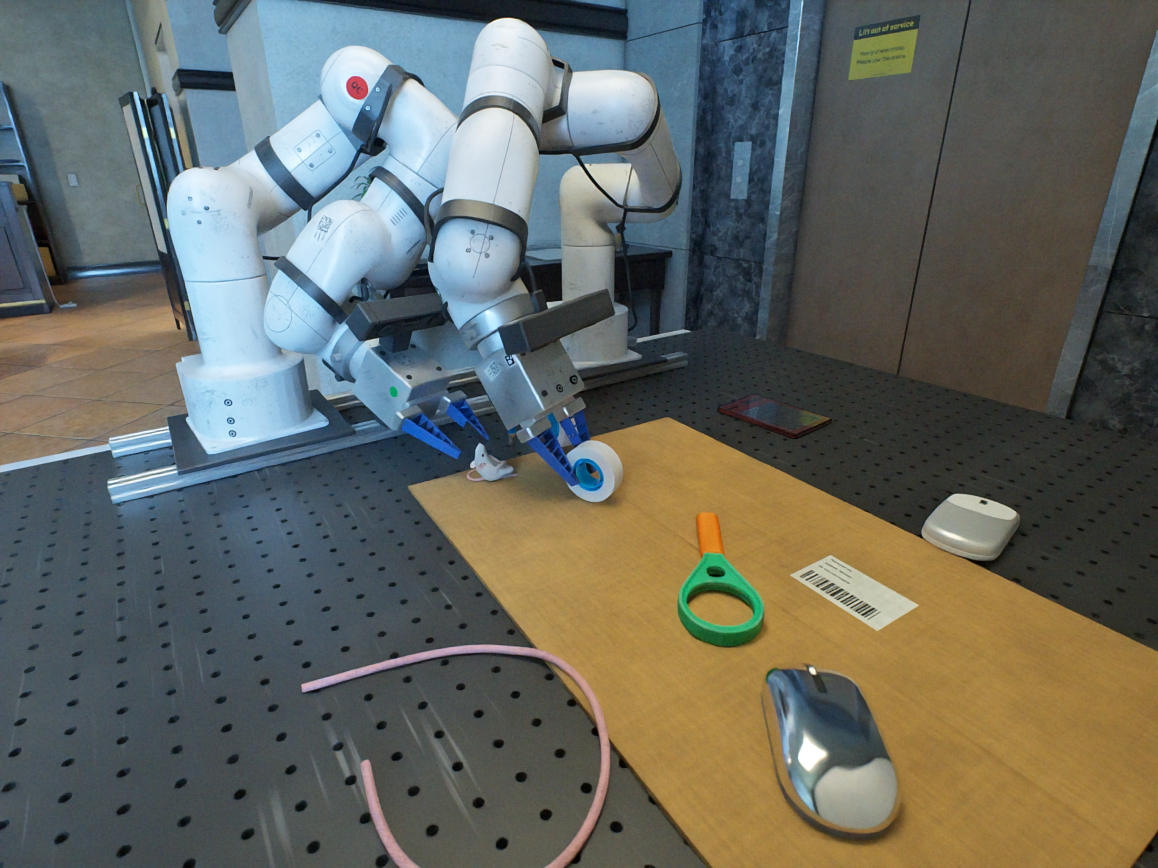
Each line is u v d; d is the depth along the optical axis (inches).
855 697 13.64
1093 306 60.57
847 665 15.76
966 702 14.64
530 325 19.80
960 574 19.20
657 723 14.18
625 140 26.32
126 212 279.34
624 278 96.77
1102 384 61.80
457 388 36.44
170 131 156.35
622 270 96.07
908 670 15.59
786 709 13.40
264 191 27.52
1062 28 61.43
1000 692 14.91
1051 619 17.27
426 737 14.09
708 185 97.99
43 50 249.10
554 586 18.86
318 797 12.77
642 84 25.54
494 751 13.73
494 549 20.72
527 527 21.97
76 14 251.27
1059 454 27.38
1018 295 69.53
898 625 17.11
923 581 18.90
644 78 26.10
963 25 68.28
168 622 17.81
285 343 25.07
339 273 24.07
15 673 16.02
